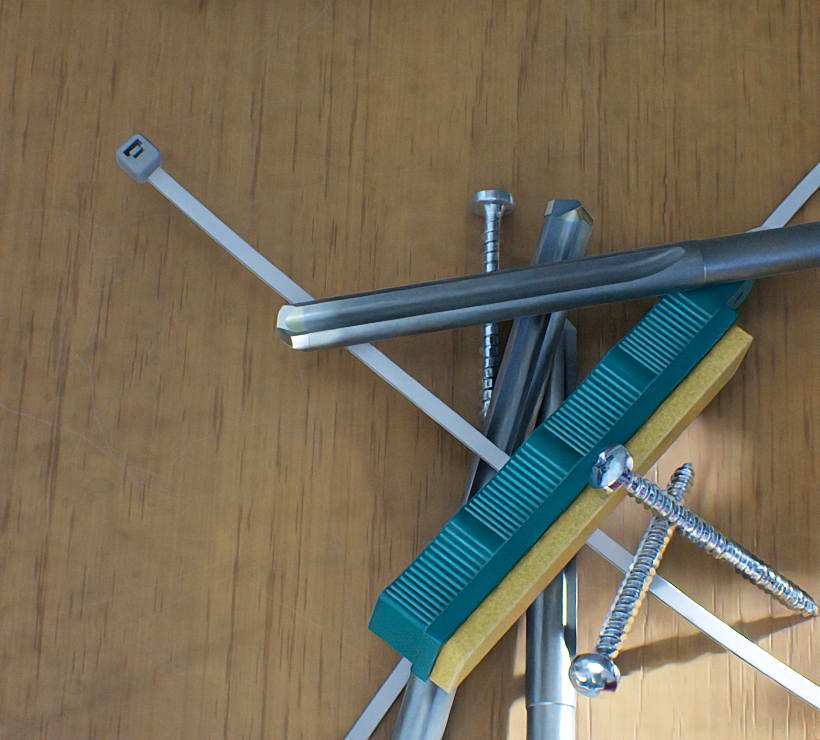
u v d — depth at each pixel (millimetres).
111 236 450
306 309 423
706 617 418
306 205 457
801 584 438
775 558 439
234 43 468
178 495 433
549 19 477
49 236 449
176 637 423
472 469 427
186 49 467
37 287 445
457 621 386
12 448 433
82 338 442
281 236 454
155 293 447
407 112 466
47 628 421
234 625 425
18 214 450
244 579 428
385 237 456
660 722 426
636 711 426
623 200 464
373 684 423
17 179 453
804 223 466
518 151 465
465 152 464
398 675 423
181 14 469
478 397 445
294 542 431
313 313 423
